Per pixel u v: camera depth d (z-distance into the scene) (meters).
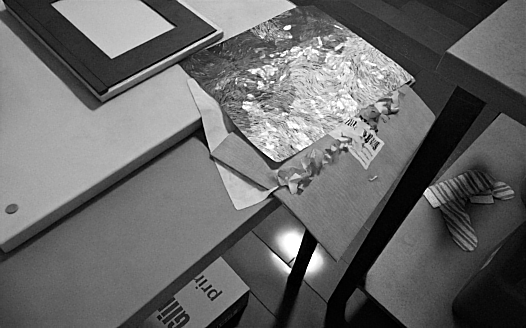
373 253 0.940
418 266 1.103
